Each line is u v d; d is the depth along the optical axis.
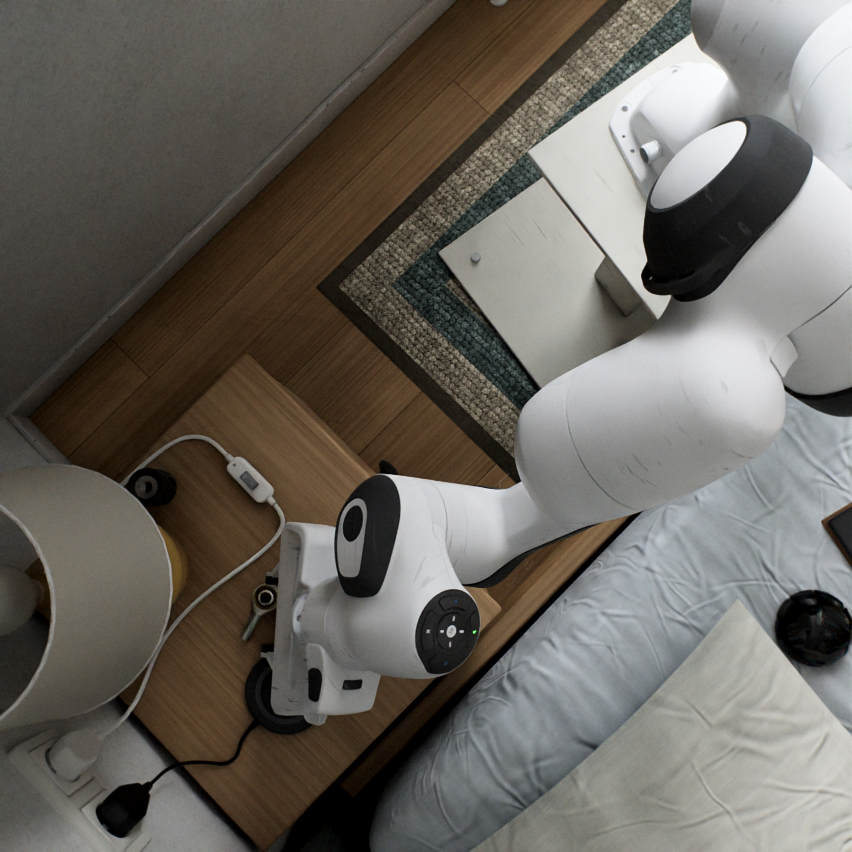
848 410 0.536
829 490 0.921
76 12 0.918
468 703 1.020
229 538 0.968
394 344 1.517
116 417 1.526
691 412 0.479
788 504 0.921
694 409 0.478
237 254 1.547
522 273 1.508
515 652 1.033
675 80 0.973
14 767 0.742
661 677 0.907
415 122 1.560
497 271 1.510
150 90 1.114
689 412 0.480
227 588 0.963
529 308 1.502
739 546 0.918
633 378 0.504
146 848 0.801
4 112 0.947
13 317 1.272
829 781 0.787
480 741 0.914
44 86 0.964
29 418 1.531
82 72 0.993
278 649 0.866
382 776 1.128
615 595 0.927
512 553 0.758
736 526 0.920
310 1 1.240
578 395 0.535
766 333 0.493
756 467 0.930
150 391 1.528
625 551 0.980
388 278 1.528
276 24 1.218
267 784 0.940
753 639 0.834
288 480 0.972
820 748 0.798
